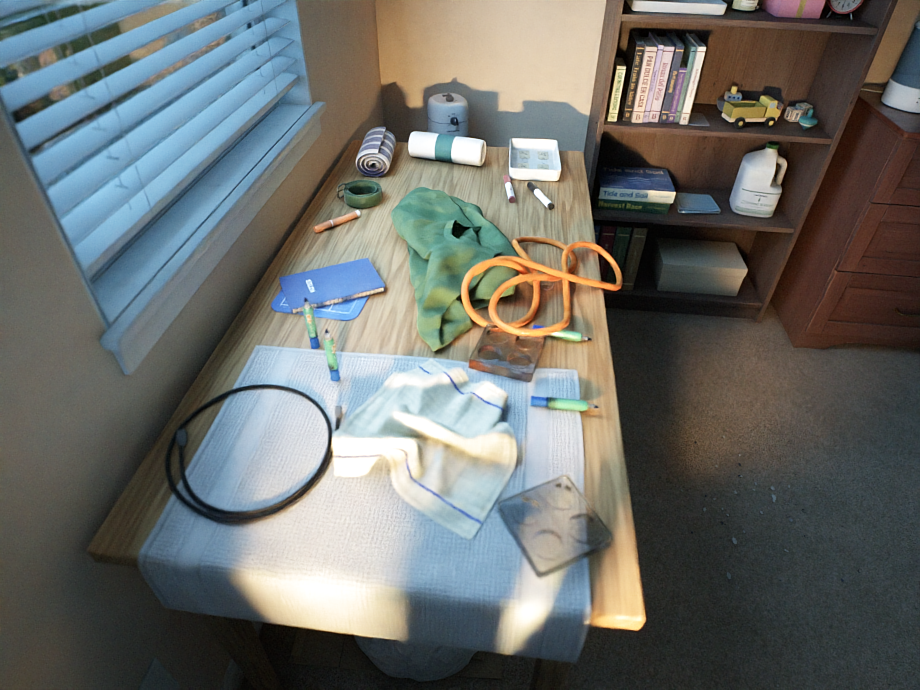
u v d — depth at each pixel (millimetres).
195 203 1057
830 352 2179
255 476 812
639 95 1844
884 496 1682
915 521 1616
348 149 1713
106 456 800
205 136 1091
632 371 2094
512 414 905
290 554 720
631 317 2337
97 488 785
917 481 1722
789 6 1660
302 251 1274
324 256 1258
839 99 1795
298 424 887
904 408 1955
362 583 693
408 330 1065
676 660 1337
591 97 2124
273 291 1158
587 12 1943
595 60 2039
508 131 2245
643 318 2332
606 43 1818
